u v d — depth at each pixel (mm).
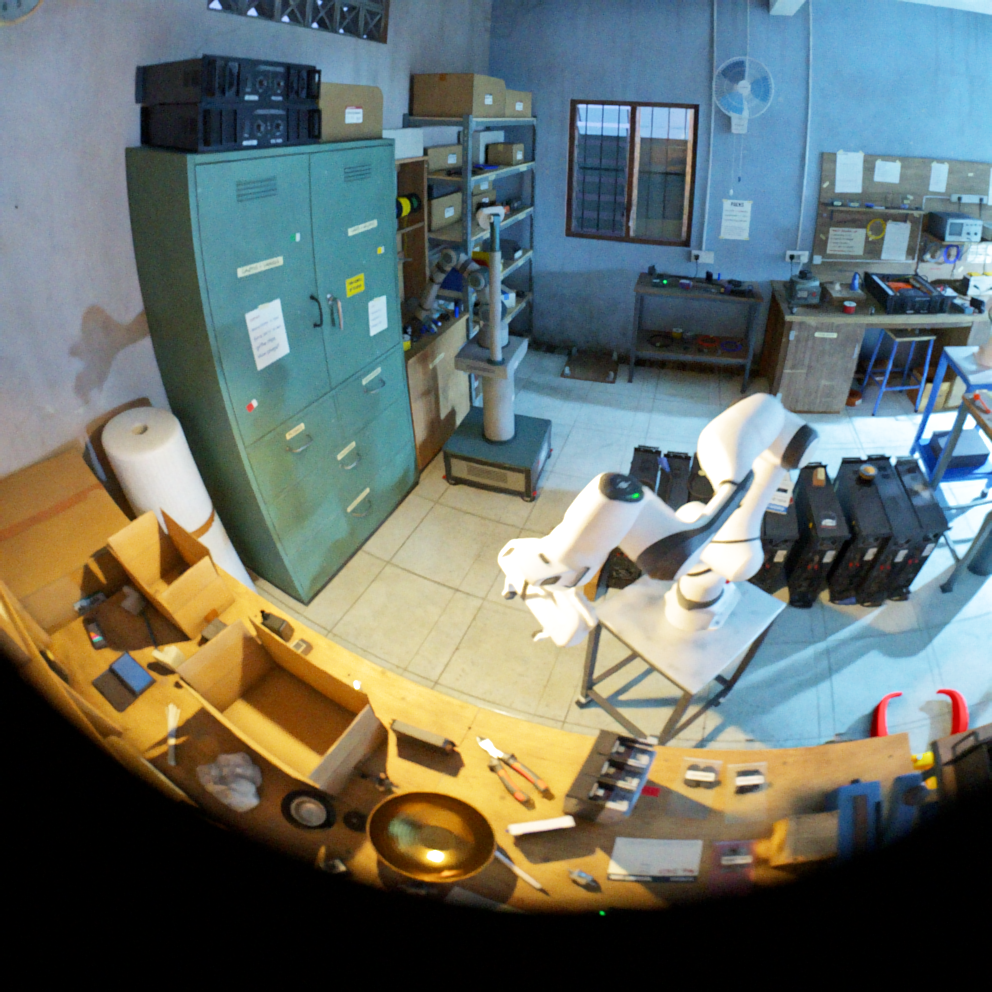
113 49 1078
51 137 874
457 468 2200
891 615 1119
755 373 3591
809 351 2852
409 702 511
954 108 3090
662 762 390
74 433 809
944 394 2627
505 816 251
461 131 3592
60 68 886
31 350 731
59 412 776
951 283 3150
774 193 3542
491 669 1096
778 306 3423
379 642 1132
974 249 3077
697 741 740
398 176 2858
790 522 1458
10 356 648
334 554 1446
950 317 2533
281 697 417
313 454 1456
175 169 1059
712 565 766
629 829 223
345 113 1775
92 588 407
